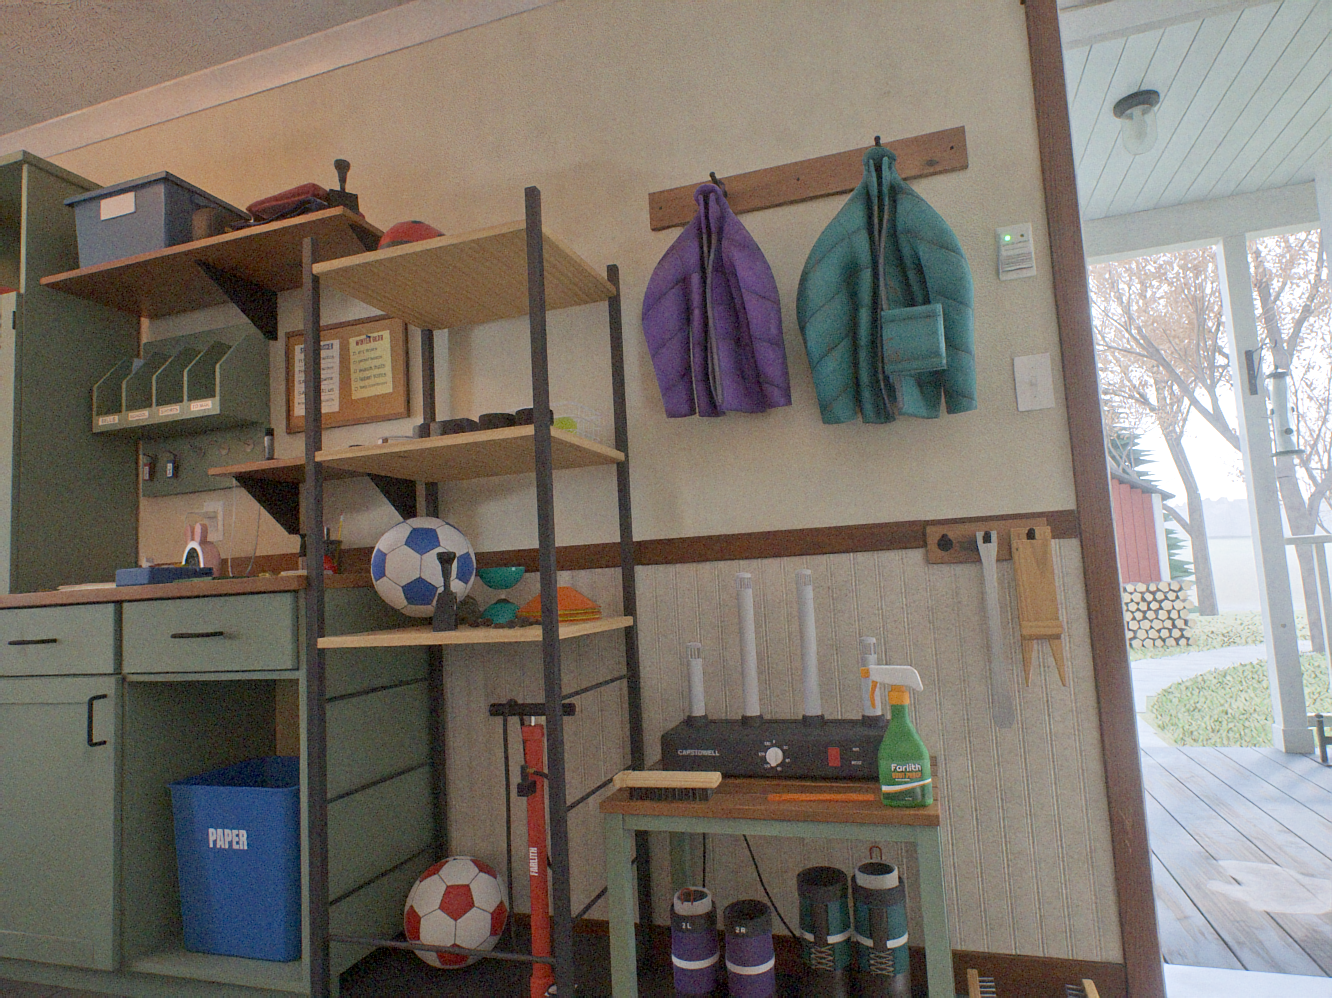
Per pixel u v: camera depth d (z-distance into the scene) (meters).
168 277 2.129
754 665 1.613
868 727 1.519
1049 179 1.634
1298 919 1.826
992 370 1.659
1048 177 1.635
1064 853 1.553
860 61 1.794
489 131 2.091
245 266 2.087
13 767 1.830
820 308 1.609
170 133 2.456
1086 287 1.598
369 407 2.135
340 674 1.701
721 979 1.520
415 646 1.955
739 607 1.627
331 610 1.691
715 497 1.826
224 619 1.666
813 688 1.567
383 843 1.786
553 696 1.422
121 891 1.720
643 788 1.413
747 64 1.878
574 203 1.996
